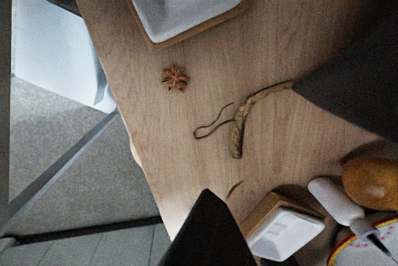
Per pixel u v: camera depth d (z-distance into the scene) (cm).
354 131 25.4
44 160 114.3
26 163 115.1
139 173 121.0
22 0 56.7
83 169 118.3
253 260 5.9
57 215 137.9
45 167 116.9
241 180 29.1
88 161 115.5
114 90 21.9
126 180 123.5
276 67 21.1
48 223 141.9
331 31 19.5
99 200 131.7
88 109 99.5
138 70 20.9
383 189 20.5
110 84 21.6
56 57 64.5
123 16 18.5
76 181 122.9
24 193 37.2
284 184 29.7
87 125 103.9
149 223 136.6
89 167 117.7
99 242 123.5
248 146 26.1
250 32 19.4
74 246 124.0
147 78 21.4
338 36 19.8
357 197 22.8
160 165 27.3
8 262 123.3
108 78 21.3
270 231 31.6
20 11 58.0
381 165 21.2
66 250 122.5
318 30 19.5
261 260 38.6
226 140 25.6
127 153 113.4
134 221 141.2
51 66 65.8
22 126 103.2
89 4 17.9
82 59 65.0
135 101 22.6
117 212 138.0
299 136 25.5
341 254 36.9
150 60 20.5
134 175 121.7
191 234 5.4
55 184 123.7
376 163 21.7
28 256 124.4
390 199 20.4
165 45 16.6
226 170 28.1
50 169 44.6
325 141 26.0
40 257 121.7
